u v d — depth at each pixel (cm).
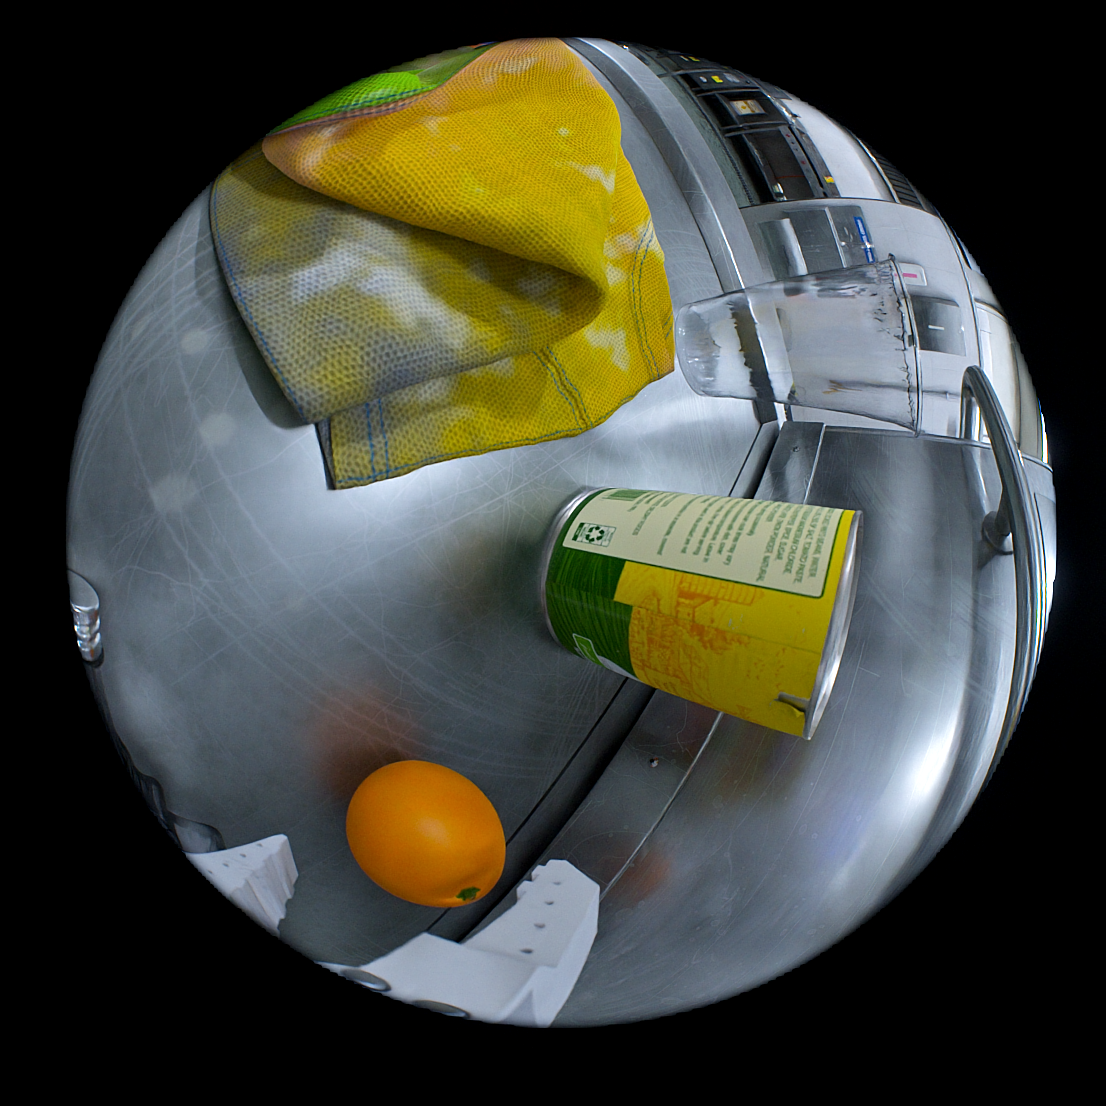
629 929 12.1
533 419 13.6
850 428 29.5
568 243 9.6
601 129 10.2
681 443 21.4
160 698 6.0
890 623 17.2
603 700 19.3
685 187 19.5
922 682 13.8
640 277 15.9
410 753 11.9
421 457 10.9
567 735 17.7
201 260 5.3
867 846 9.8
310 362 7.4
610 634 13.2
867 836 10.2
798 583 9.1
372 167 6.3
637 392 17.6
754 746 16.9
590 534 14.3
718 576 10.7
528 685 15.5
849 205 109.3
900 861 7.6
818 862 10.7
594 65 12.3
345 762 10.2
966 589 15.0
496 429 12.6
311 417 8.0
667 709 20.6
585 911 5.4
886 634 16.9
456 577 12.6
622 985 9.1
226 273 5.8
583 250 10.0
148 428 5.6
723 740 18.0
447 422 11.4
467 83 6.5
